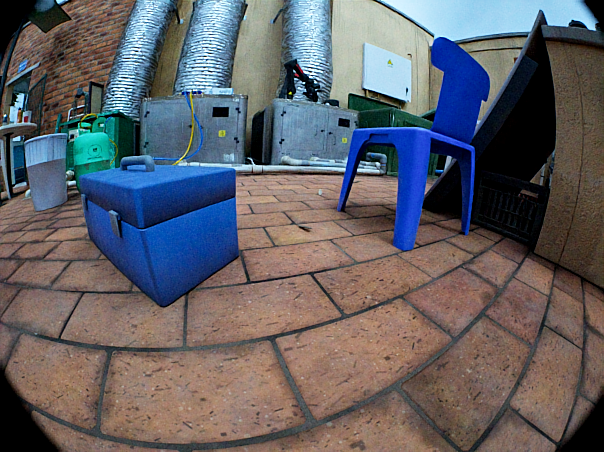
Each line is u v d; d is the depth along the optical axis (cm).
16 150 150.9
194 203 27.4
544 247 38.6
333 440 10.5
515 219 53.0
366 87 300.9
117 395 9.1
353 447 9.7
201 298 27.1
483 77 38.6
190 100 137.6
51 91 112.1
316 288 32.5
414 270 38.1
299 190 104.8
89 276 23.8
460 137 46.8
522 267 35.6
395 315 26.4
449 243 51.4
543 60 30.8
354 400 14.5
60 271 21.2
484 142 55.9
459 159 58.5
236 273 34.7
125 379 11.3
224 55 176.7
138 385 11.5
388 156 211.0
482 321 22.5
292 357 19.7
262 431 11.0
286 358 19.5
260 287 31.6
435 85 355.1
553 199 35.4
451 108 40.8
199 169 32.7
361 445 9.8
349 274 36.9
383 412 12.9
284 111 175.6
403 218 46.3
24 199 57.8
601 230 17.7
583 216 24.7
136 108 165.6
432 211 83.4
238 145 165.9
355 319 25.9
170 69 208.6
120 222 21.9
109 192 21.8
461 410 10.7
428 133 41.8
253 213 67.0
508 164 90.2
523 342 16.0
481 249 47.1
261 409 13.2
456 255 44.0
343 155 213.1
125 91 145.2
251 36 236.9
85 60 131.6
